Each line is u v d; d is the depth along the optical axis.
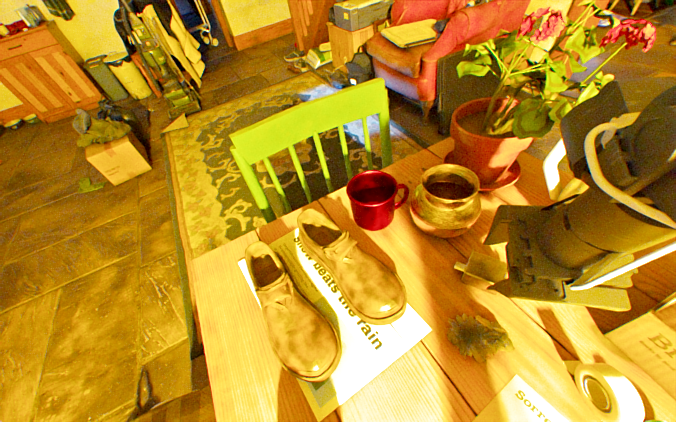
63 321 1.394
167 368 1.151
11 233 1.959
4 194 2.338
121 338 1.278
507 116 0.431
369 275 0.387
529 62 0.423
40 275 1.637
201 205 1.793
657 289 0.366
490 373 0.335
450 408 0.319
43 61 2.909
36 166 2.589
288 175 1.845
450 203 0.404
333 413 0.335
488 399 0.319
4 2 2.781
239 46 3.918
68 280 1.572
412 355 0.361
